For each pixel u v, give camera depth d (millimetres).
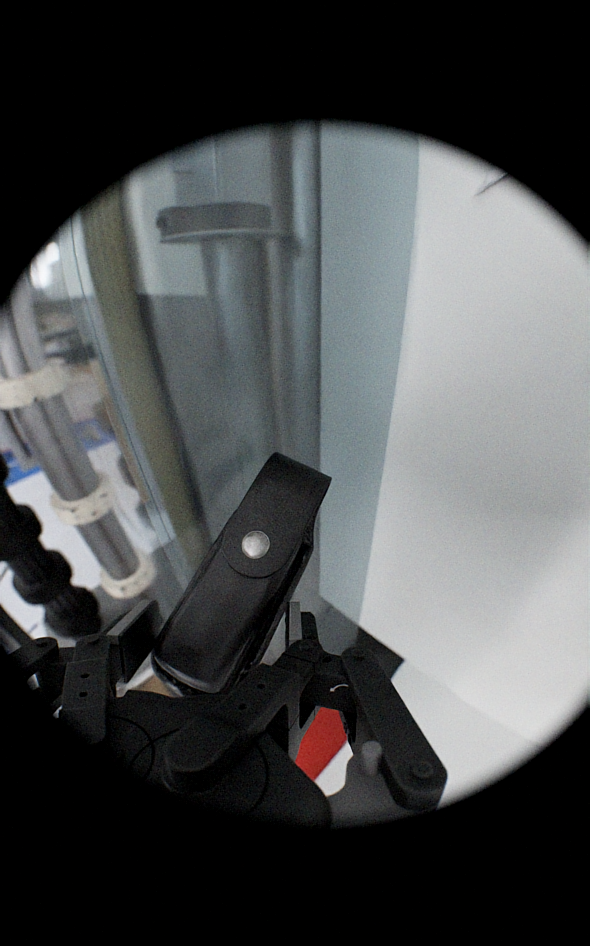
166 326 559
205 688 119
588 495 227
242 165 220
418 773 57
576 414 210
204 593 133
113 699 77
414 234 228
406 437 323
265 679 85
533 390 224
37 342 406
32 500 2877
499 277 205
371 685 89
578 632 278
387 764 62
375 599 498
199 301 456
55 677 92
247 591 135
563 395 211
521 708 379
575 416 211
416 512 359
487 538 310
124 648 113
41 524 649
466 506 311
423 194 208
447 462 304
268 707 74
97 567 2241
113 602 924
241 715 70
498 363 233
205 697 84
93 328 880
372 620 534
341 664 104
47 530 2541
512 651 350
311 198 283
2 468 533
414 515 363
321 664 107
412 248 234
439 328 252
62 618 732
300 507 147
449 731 424
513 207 175
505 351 226
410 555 398
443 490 321
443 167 188
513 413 242
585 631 272
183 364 578
